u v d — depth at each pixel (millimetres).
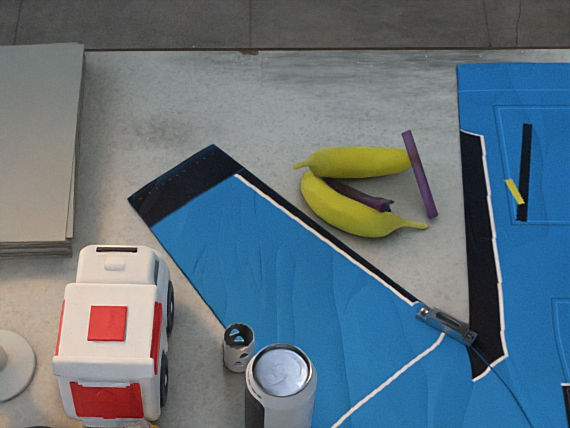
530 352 971
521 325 987
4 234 1023
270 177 1091
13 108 1108
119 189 1088
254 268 1028
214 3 2236
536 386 953
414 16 2200
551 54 1171
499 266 1021
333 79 1160
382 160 1058
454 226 1052
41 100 1113
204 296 1015
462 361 969
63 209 1037
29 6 2247
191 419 949
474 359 970
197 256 1038
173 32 2195
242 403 956
